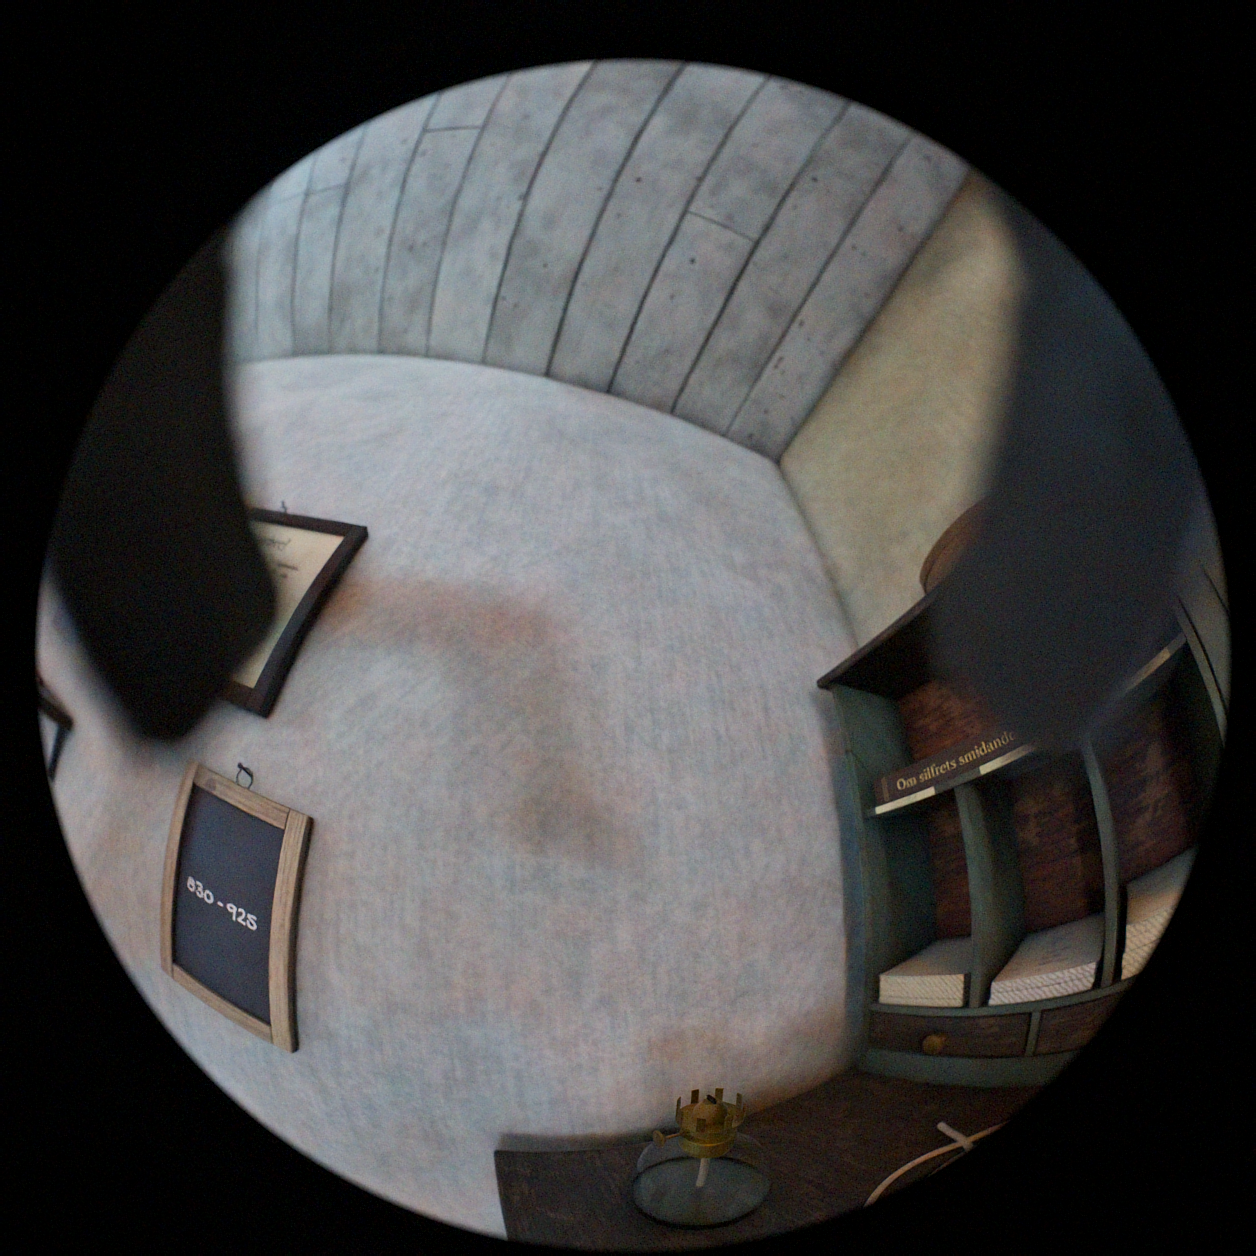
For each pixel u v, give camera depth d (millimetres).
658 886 320
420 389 662
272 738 247
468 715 347
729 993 271
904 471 581
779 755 455
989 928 179
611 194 416
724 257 564
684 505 699
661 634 493
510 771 334
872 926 300
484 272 586
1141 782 108
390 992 180
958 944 249
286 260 301
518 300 677
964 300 318
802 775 451
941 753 303
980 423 383
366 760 283
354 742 286
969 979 165
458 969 217
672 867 335
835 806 442
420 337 722
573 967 252
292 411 487
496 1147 105
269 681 252
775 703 501
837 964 313
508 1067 173
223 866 155
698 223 484
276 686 262
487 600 425
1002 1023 92
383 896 227
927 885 354
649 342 803
